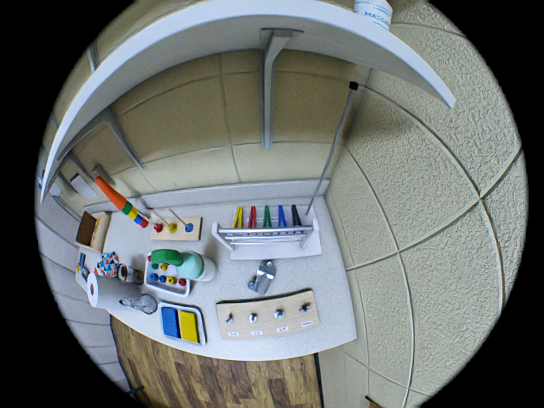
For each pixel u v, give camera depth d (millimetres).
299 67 212
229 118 299
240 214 495
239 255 433
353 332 300
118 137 193
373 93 223
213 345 257
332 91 262
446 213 112
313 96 275
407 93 136
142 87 144
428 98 98
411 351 80
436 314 79
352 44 55
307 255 449
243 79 223
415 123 146
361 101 275
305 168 490
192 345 237
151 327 223
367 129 285
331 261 457
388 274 237
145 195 445
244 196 552
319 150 426
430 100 96
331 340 291
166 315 265
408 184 194
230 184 499
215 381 399
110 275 253
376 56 61
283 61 198
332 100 284
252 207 515
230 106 272
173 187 461
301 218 526
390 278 227
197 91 218
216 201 553
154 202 485
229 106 272
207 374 435
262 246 457
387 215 257
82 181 205
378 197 286
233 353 251
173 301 319
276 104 288
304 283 412
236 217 487
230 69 196
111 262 288
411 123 155
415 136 156
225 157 401
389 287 224
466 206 74
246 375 508
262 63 196
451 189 101
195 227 475
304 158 450
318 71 219
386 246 256
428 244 144
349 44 58
